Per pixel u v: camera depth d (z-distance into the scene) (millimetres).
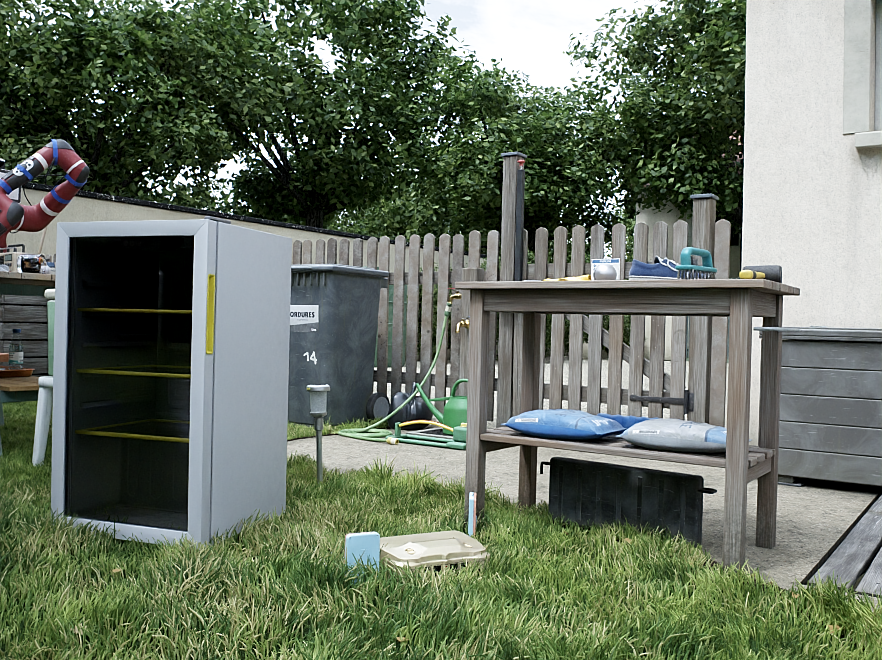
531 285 2337
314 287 4600
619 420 2523
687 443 2153
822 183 3766
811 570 2090
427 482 2880
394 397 4736
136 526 2164
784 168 3863
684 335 4124
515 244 4644
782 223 3866
